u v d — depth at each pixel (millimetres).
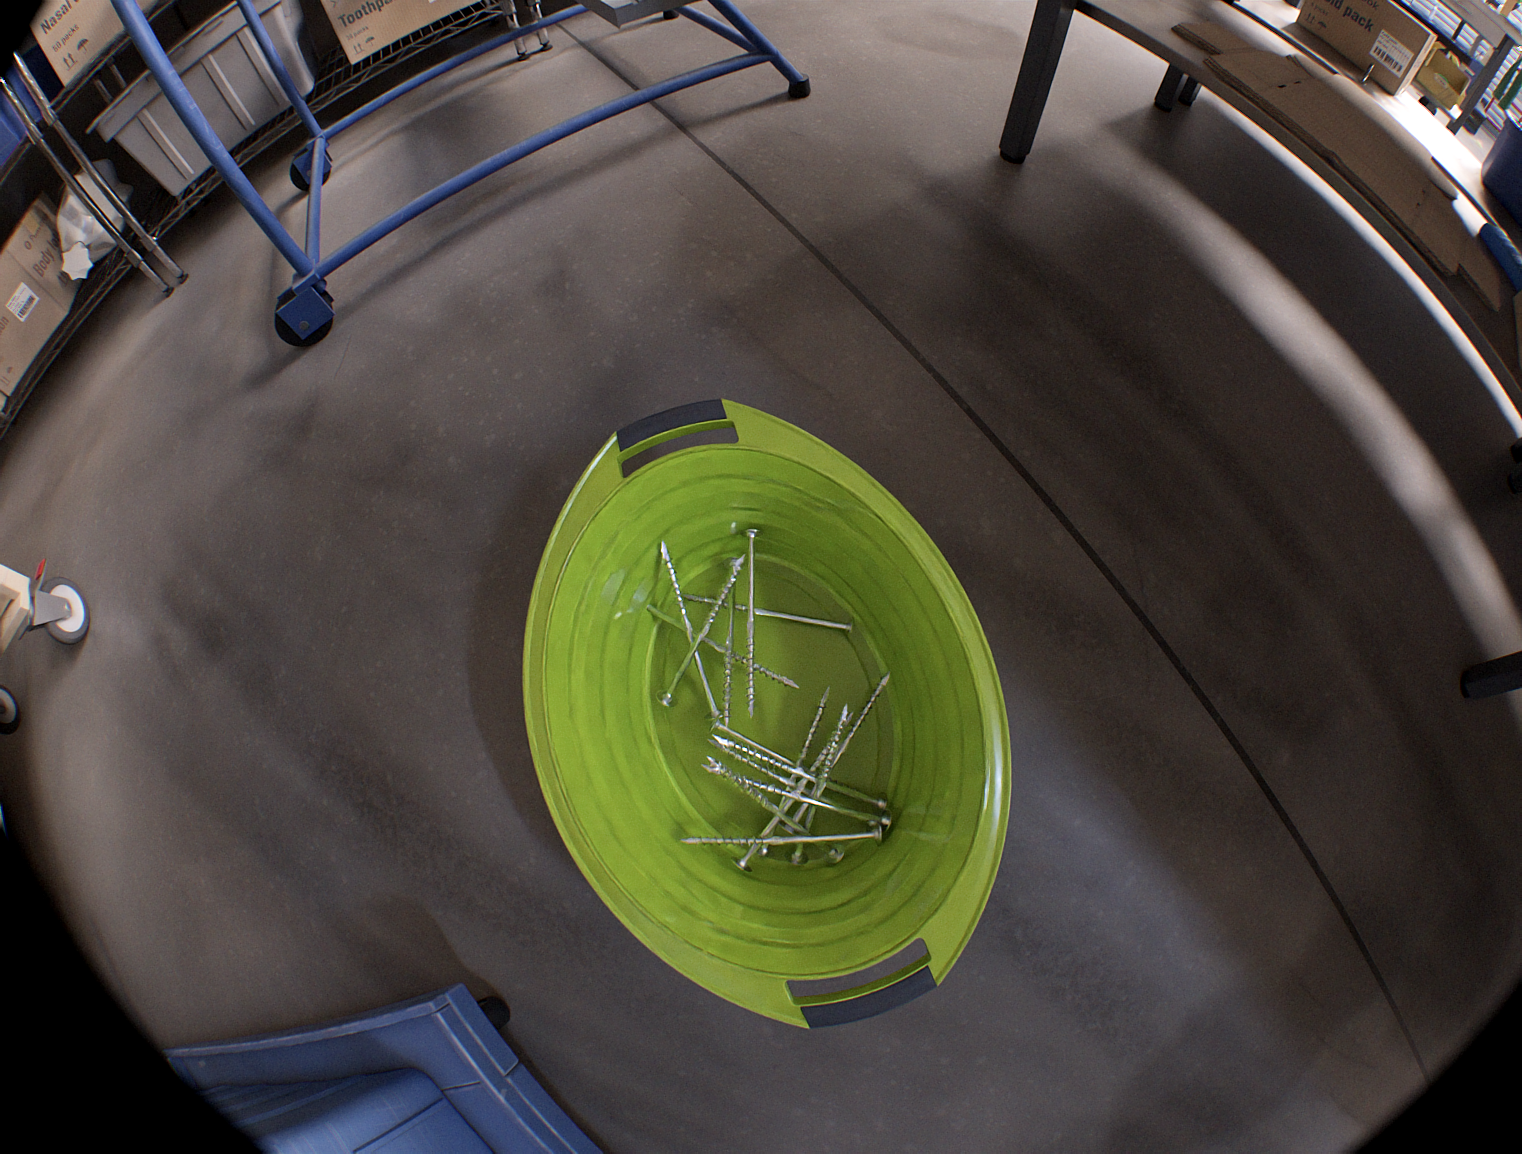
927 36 1055
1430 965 236
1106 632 506
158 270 826
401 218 638
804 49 1005
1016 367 643
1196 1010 309
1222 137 950
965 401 621
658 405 616
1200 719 460
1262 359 664
